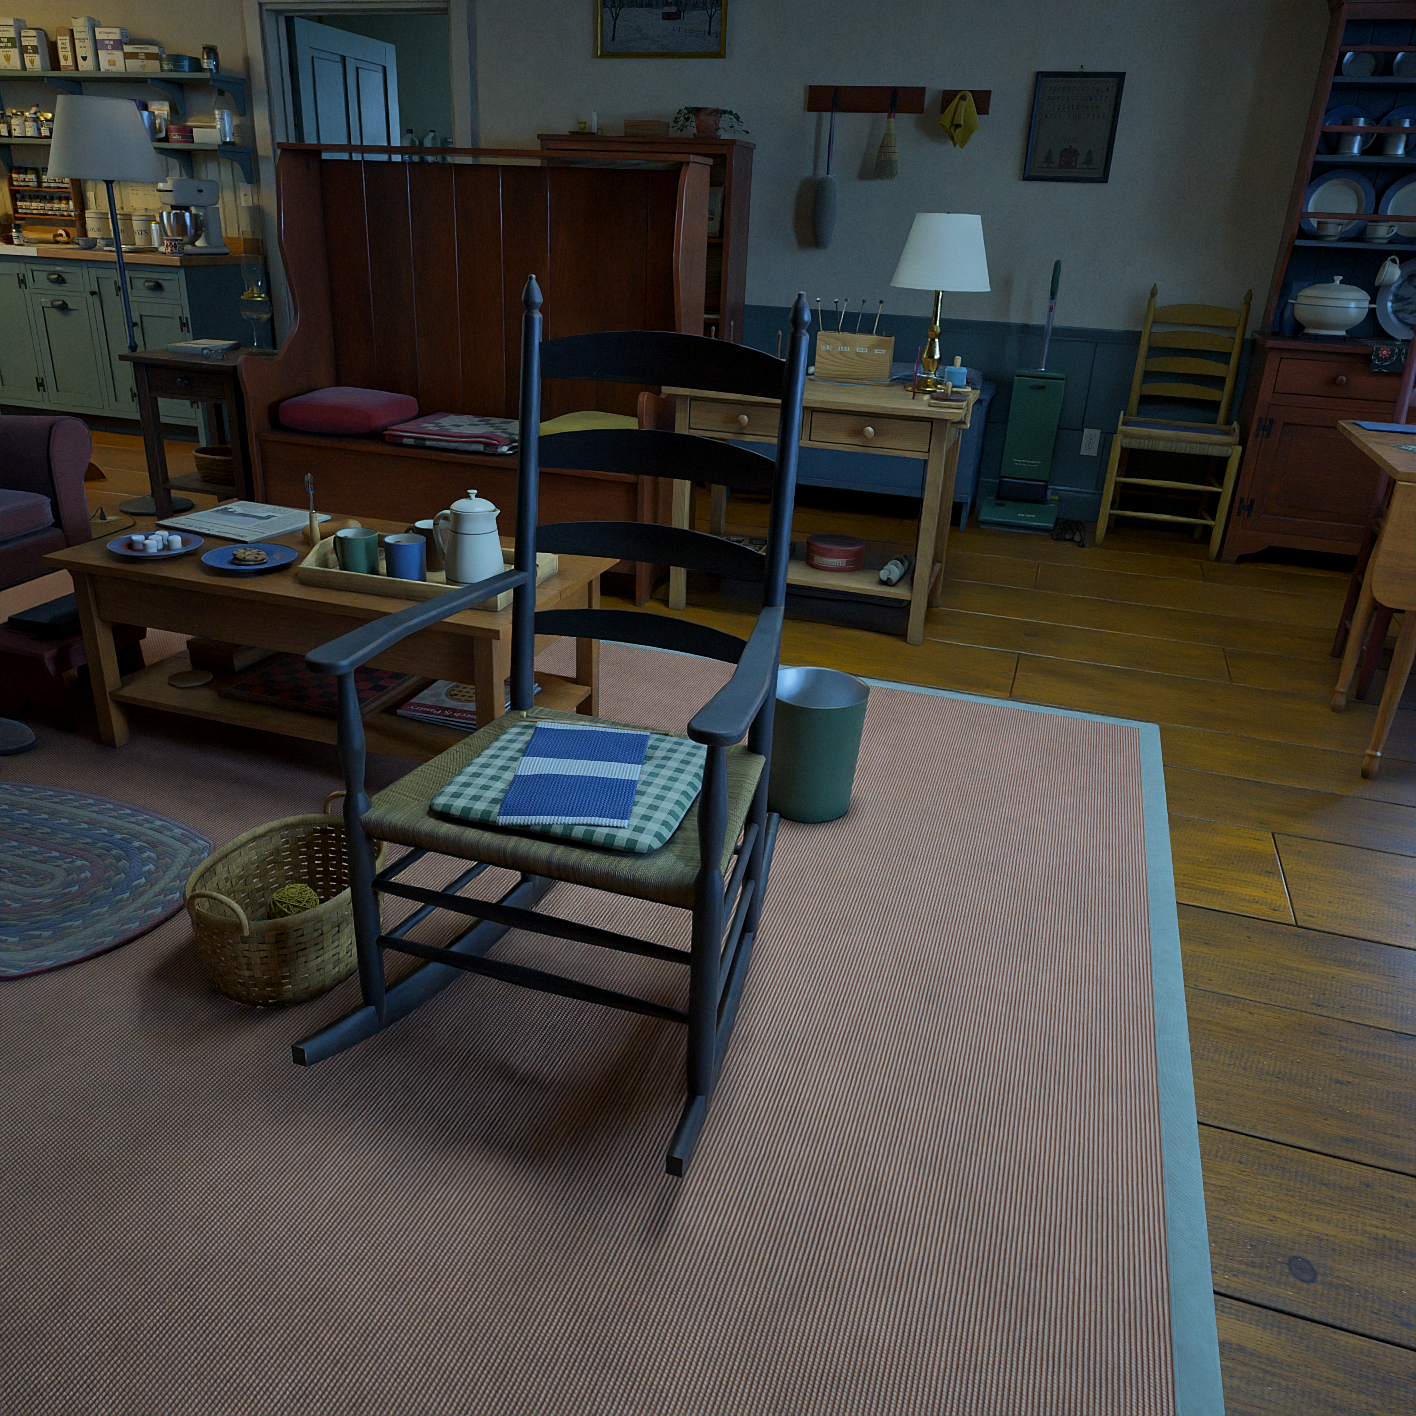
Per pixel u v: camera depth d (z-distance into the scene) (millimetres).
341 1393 1237
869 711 3025
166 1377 1245
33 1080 1650
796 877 2246
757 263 5214
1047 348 4847
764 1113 1651
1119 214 4681
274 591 2296
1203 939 2119
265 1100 1633
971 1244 1453
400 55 9104
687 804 1611
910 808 2532
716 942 1466
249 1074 1680
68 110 3993
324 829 2048
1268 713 3145
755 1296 1370
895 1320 1348
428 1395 1239
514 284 4029
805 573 3641
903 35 4698
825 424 3376
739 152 4867
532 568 1851
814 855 2327
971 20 4602
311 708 2519
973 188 4818
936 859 2333
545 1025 1808
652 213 3787
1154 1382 1289
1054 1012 1892
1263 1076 1778
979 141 4748
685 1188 1517
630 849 1497
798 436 1661
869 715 3000
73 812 2342
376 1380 1252
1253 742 2959
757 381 1672
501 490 3798
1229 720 3088
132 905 2046
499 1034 1784
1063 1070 1762
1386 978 2029
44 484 2975
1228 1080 1766
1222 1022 1896
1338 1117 1701
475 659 2227
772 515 1695
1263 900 2252
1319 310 4225
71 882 2106
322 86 5962
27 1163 1510
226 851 1925
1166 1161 1597
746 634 3559
